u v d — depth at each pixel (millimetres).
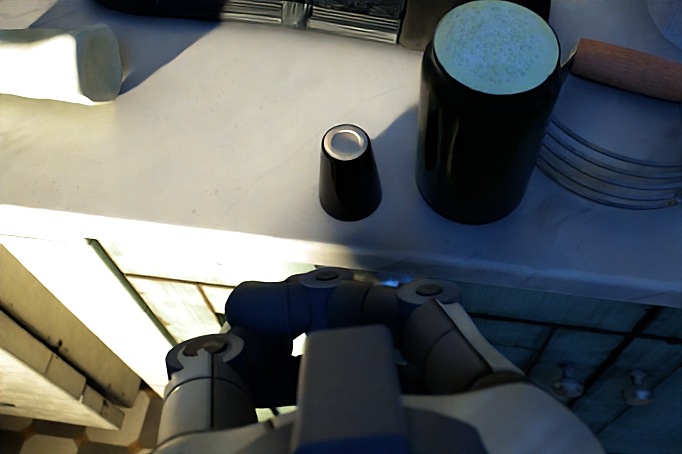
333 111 480
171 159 449
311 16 508
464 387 136
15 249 576
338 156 388
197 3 506
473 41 334
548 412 113
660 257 436
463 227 437
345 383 91
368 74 501
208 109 473
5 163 438
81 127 458
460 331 151
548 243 436
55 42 425
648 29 547
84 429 1175
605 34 540
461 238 433
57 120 459
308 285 187
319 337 105
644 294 435
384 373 93
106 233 436
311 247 425
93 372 983
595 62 491
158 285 625
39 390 917
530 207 449
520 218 444
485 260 426
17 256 589
